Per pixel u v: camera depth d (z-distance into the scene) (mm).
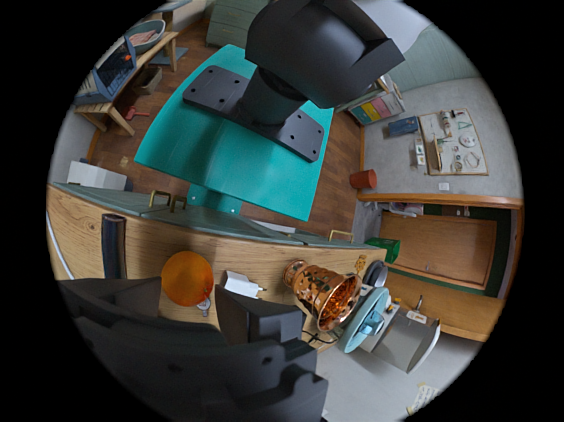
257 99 102
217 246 174
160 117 91
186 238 152
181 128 107
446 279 925
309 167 194
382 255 473
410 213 1253
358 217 1735
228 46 106
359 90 51
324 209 1379
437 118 693
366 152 1633
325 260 282
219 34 462
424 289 594
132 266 107
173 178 712
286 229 1058
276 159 167
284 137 159
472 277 545
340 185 1494
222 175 136
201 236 163
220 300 73
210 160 128
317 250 267
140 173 577
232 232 217
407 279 845
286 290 236
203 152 123
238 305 51
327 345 354
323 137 206
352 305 166
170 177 700
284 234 354
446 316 230
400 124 1103
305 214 195
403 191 1145
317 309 135
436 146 724
